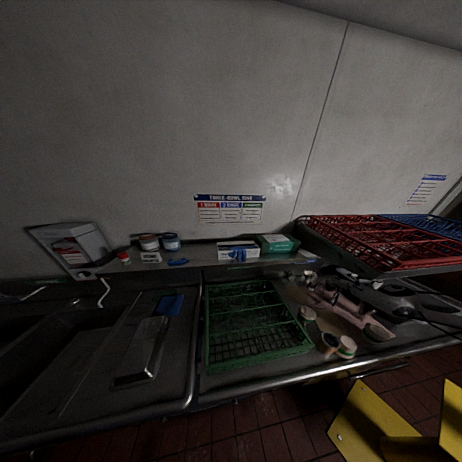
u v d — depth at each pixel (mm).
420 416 884
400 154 757
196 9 402
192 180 658
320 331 730
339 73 529
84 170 569
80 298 918
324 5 424
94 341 889
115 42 411
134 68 444
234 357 601
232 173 670
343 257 602
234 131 579
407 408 916
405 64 548
